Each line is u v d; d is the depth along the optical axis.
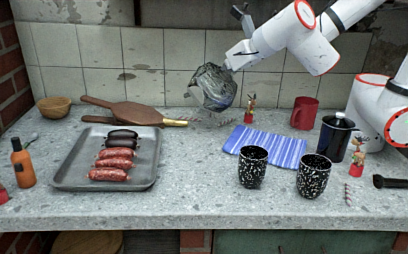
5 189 0.732
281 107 1.271
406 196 0.806
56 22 1.103
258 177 0.772
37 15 1.092
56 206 0.728
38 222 0.712
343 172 0.888
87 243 1.109
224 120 1.157
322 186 0.741
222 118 1.171
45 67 1.161
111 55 1.148
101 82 1.194
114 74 1.181
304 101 1.138
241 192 0.793
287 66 1.191
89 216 0.711
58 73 1.173
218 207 0.741
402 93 0.787
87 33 1.110
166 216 0.720
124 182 0.808
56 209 0.720
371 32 1.145
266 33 0.791
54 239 1.189
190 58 1.163
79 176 0.825
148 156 0.919
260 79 1.211
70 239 1.117
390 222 0.751
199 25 1.123
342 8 0.836
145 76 1.189
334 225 0.751
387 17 1.138
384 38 1.172
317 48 0.772
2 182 0.800
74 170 0.847
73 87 1.200
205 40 1.134
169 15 1.104
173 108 1.237
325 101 1.265
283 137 1.021
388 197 0.799
